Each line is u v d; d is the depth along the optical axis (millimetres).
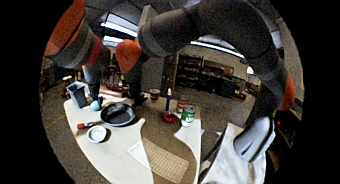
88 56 141
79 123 218
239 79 3653
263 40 56
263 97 218
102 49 197
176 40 182
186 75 4496
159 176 156
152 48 205
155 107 563
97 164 112
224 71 3811
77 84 349
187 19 158
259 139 175
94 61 178
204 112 2039
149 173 160
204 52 3889
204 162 636
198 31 186
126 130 316
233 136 377
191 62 3954
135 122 383
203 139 1158
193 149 276
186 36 185
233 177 128
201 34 198
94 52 158
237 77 3669
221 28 91
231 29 80
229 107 2506
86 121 257
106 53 231
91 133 207
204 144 1054
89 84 273
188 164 205
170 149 270
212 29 119
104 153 169
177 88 3839
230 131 426
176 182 138
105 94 589
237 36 83
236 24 66
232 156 240
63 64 57
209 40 5605
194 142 313
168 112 529
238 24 64
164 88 1771
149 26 166
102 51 200
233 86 3374
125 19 3163
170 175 162
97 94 324
